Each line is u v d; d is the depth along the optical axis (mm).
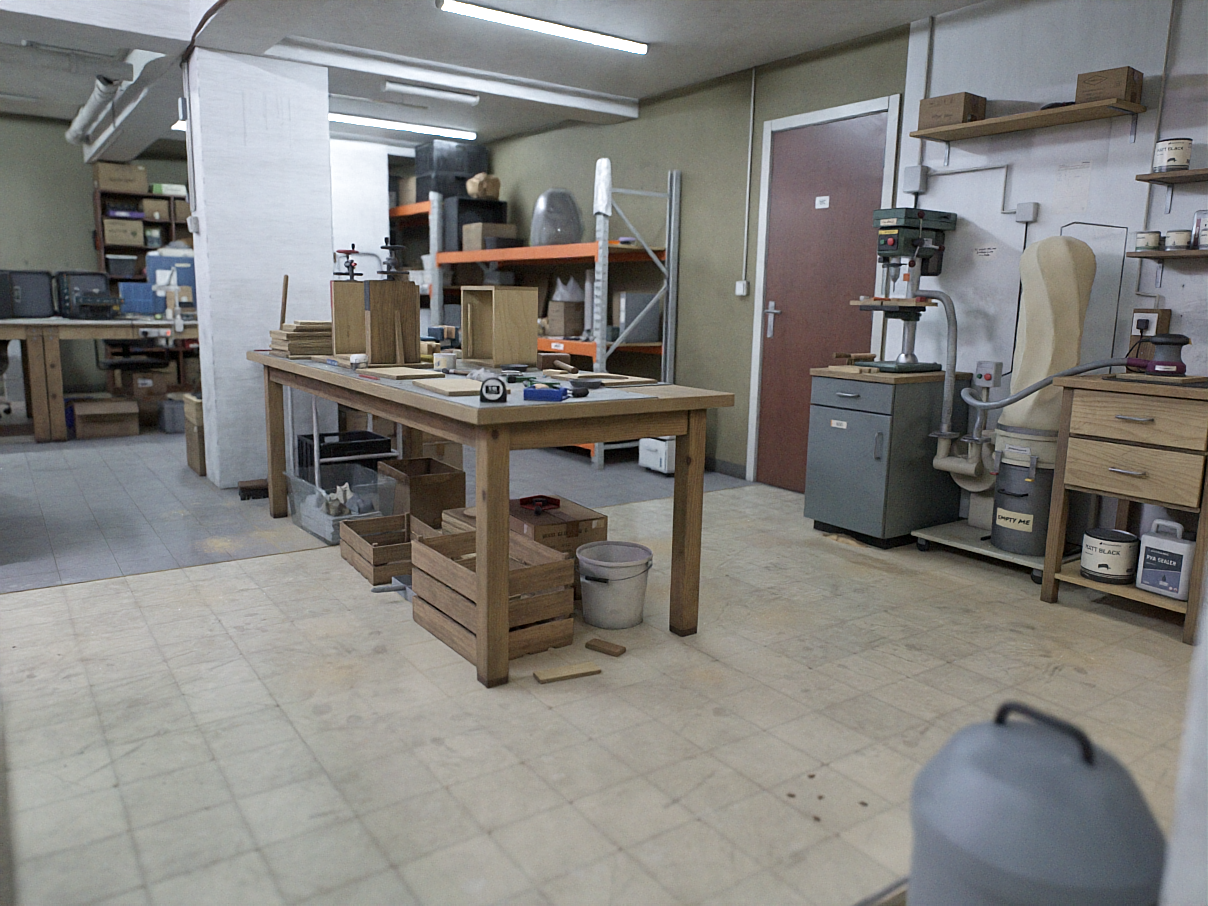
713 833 1815
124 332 6320
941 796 1290
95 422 6361
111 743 2123
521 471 5504
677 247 5687
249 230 4707
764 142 5022
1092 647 2853
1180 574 2956
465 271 7623
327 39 4705
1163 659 2769
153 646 2700
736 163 5236
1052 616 3130
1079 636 2946
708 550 3858
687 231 5643
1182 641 2909
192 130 4659
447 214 7172
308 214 4869
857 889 1652
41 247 8672
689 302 5681
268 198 4738
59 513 4252
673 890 1638
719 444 5553
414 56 5002
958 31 4014
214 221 4603
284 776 1994
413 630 2871
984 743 1304
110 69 5442
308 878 1650
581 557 2909
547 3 4048
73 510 4314
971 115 3856
